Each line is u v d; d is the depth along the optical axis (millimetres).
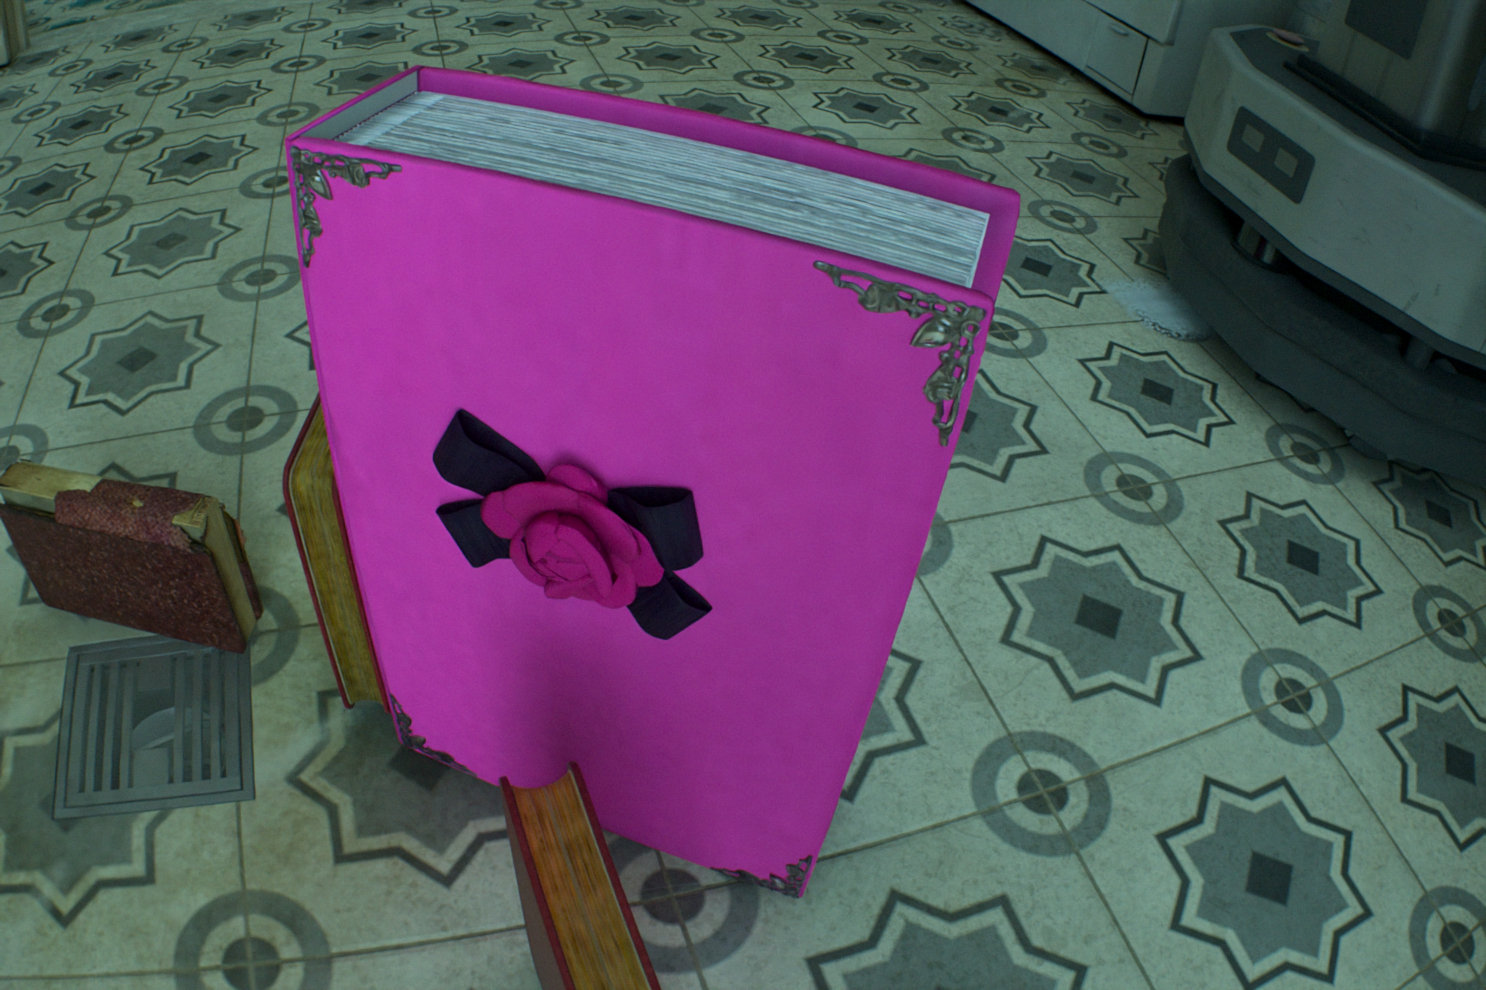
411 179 269
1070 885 460
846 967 421
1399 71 642
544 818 290
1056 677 563
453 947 406
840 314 253
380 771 469
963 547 637
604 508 306
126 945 369
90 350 696
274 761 462
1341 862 471
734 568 322
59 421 629
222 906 397
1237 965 425
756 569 318
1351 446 782
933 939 434
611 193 278
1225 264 786
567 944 260
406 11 1406
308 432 408
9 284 760
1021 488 687
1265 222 735
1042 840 479
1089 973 423
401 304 300
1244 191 750
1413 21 611
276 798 447
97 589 486
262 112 1071
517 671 400
